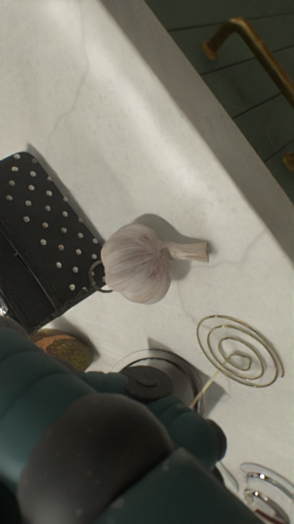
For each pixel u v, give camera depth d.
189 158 0.200
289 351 0.227
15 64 0.253
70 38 0.209
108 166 0.246
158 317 0.303
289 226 0.204
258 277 0.212
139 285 0.217
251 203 0.192
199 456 0.072
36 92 0.254
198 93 0.203
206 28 0.331
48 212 0.277
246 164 0.203
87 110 0.231
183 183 0.212
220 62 0.322
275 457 0.299
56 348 0.398
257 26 0.397
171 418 0.078
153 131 0.206
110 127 0.226
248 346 0.245
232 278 0.226
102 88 0.214
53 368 0.055
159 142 0.208
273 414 0.271
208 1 0.354
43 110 0.260
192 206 0.217
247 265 0.213
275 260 0.198
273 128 0.330
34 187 0.279
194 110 0.195
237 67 0.336
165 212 0.234
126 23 0.191
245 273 0.217
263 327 0.231
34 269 0.255
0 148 0.327
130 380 0.087
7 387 0.050
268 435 0.289
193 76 0.207
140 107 0.203
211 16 0.346
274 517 0.309
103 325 0.378
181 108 0.190
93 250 0.289
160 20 0.294
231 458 0.350
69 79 0.227
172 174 0.214
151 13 0.207
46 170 0.297
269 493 0.308
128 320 0.338
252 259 0.208
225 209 0.202
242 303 0.232
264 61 0.271
